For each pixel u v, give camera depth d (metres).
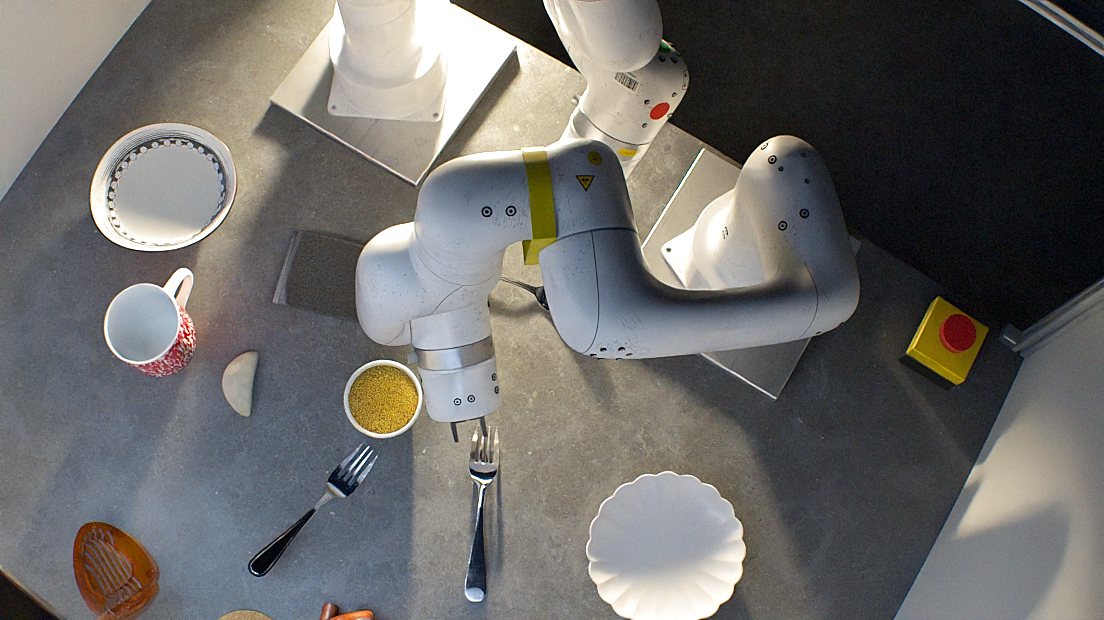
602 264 0.871
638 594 1.143
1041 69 2.173
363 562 1.162
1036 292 2.043
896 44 2.177
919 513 1.182
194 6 1.333
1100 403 0.905
